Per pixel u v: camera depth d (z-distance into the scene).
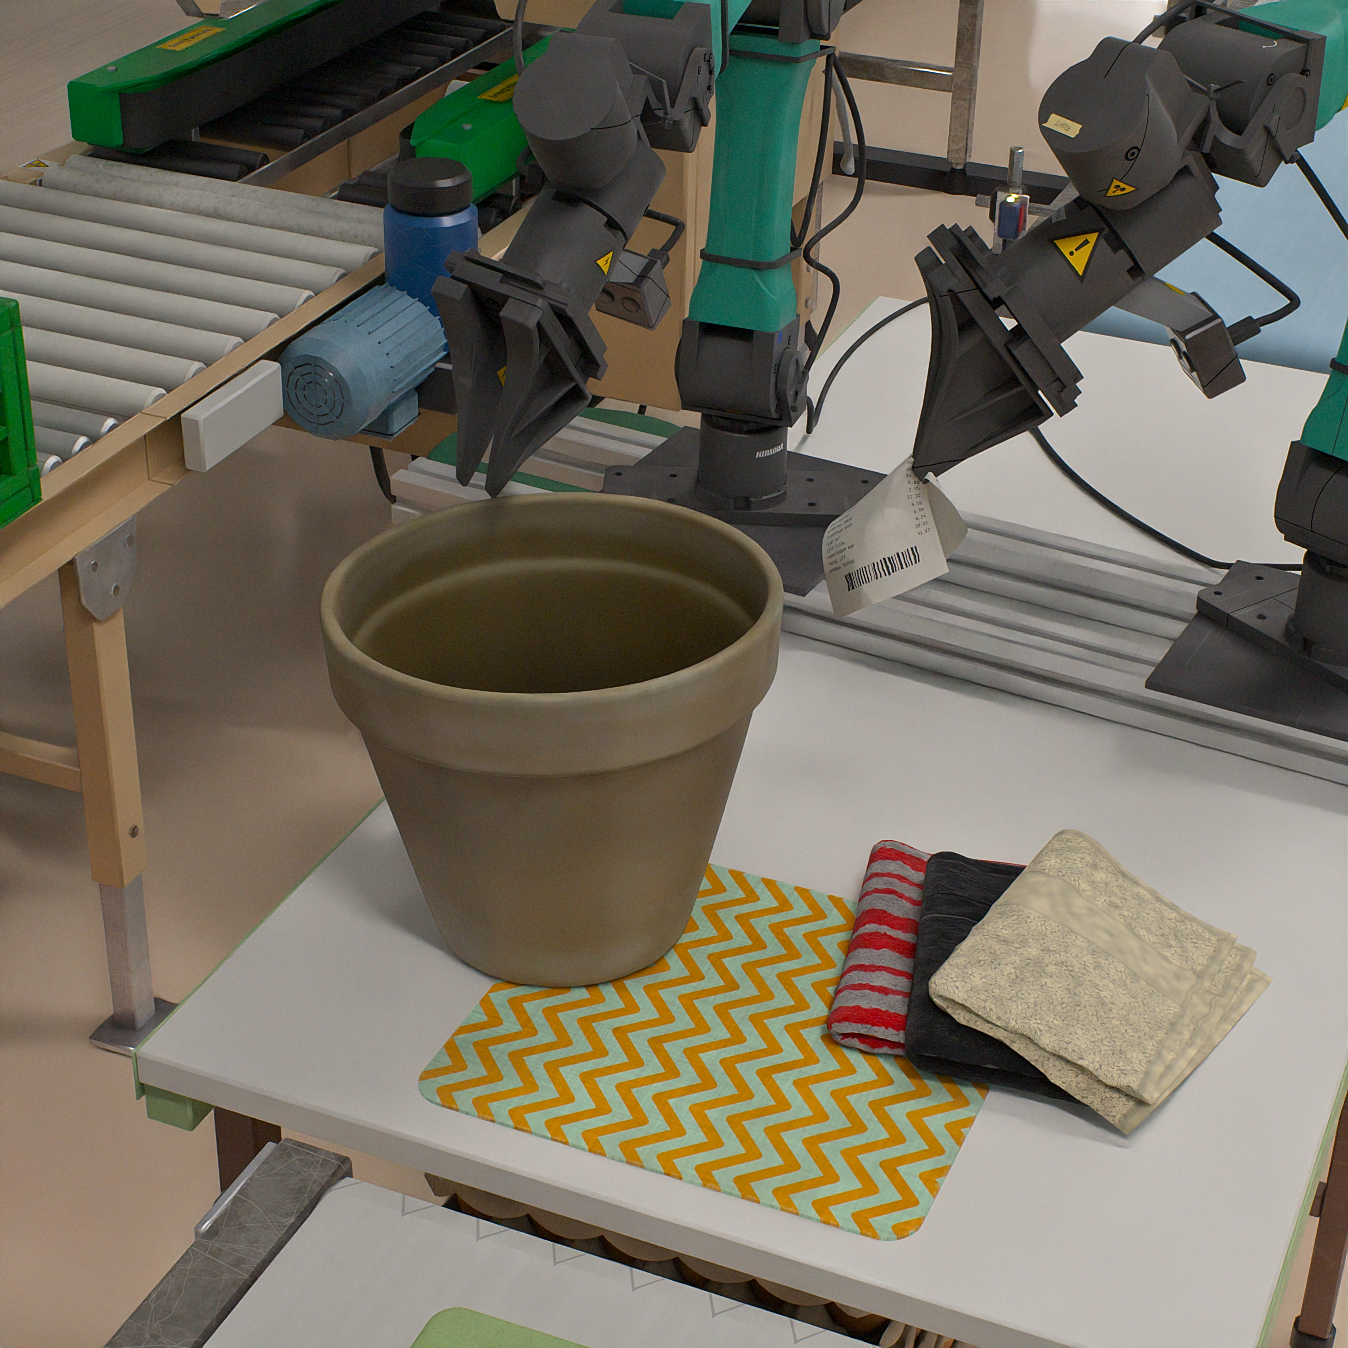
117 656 2.503
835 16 1.675
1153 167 1.260
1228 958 1.436
